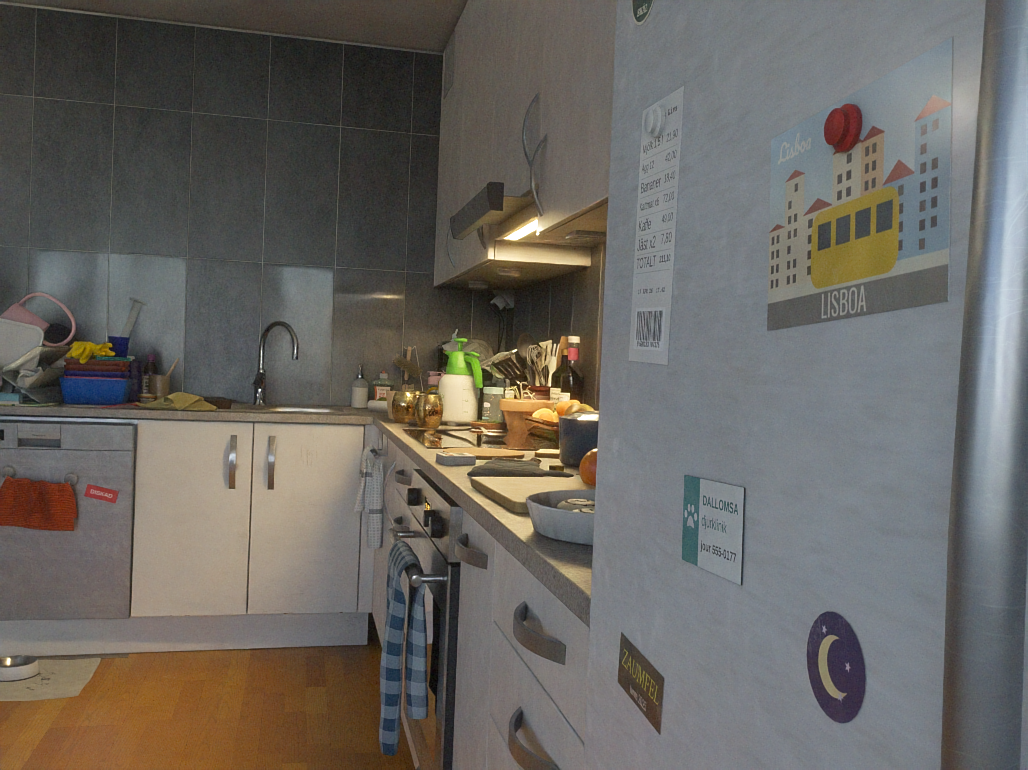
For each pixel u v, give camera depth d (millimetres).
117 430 3294
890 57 417
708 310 594
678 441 633
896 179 408
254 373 4034
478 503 1454
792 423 488
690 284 623
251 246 4016
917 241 393
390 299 4154
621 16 784
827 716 446
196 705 2995
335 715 2961
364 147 4110
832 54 463
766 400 516
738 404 549
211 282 3984
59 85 3830
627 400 735
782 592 491
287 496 3498
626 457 732
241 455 3457
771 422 510
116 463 3310
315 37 4044
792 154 497
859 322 432
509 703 1300
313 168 4064
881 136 420
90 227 3872
